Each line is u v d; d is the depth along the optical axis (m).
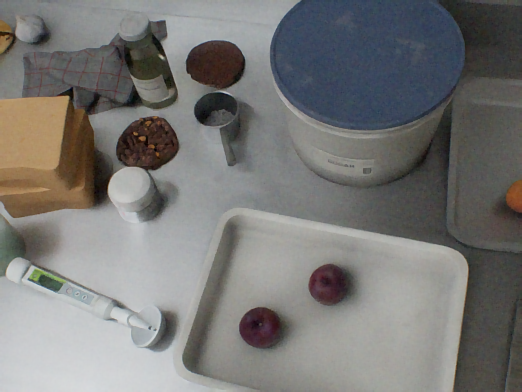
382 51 0.802
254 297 0.839
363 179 0.881
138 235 0.905
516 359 0.753
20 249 0.915
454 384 0.764
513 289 0.811
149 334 0.832
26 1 1.159
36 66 1.051
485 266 0.830
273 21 1.060
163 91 0.972
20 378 0.824
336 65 0.799
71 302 0.843
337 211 0.890
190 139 0.975
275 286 0.843
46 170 0.829
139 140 0.971
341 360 0.788
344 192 0.903
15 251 0.914
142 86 0.957
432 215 0.872
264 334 0.764
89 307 0.834
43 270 0.867
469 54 0.996
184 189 0.934
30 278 0.862
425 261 0.825
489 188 0.879
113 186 0.876
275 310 0.827
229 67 1.017
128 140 0.970
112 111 1.017
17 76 1.074
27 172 0.841
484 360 0.773
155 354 0.820
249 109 0.990
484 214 0.861
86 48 1.050
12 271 0.864
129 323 0.824
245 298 0.839
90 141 0.936
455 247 0.846
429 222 0.868
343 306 0.820
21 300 0.877
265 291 0.841
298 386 0.778
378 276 0.834
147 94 0.971
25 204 0.910
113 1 1.107
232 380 0.789
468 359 0.776
